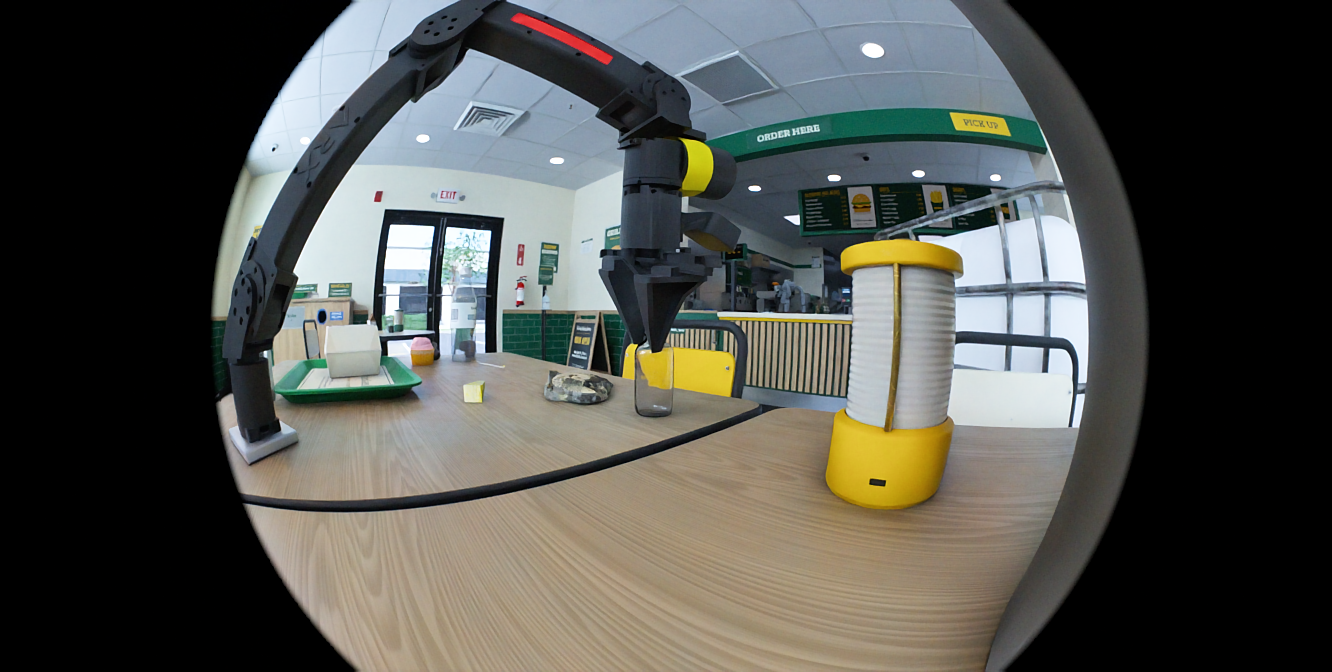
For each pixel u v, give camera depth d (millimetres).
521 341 4548
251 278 60
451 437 242
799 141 2767
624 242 326
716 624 86
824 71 1887
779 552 131
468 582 87
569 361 4304
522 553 118
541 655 60
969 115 1583
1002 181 2458
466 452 218
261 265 71
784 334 3017
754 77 2141
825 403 2784
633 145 315
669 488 202
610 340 4446
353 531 77
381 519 100
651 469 230
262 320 77
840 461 179
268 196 1000
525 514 153
